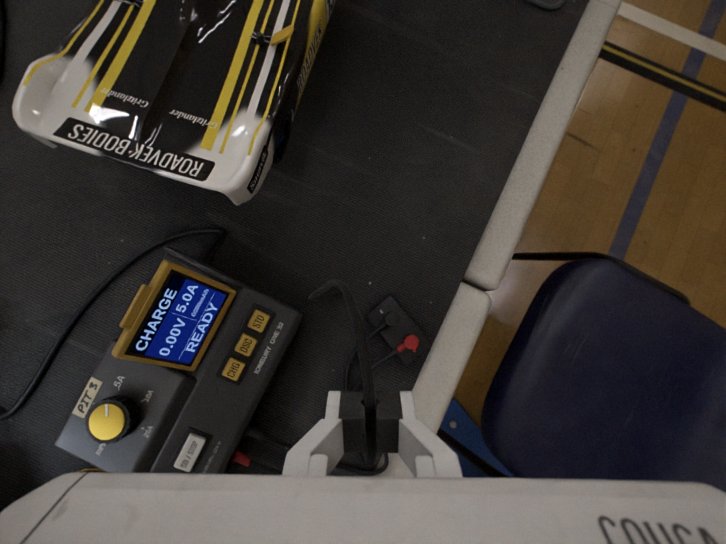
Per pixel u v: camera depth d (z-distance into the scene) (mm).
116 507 103
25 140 385
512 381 663
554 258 854
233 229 383
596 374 674
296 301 378
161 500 104
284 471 121
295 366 371
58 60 280
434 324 380
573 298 679
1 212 376
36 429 354
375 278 383
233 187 264
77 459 353
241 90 291
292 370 370
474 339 385
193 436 307
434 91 409
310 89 404
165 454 306
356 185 394
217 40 297
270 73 294
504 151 404
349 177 394
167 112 285
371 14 416
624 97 1233
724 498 101
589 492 103
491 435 654
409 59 412
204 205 385
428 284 385
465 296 389
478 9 422
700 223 1194
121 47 292
